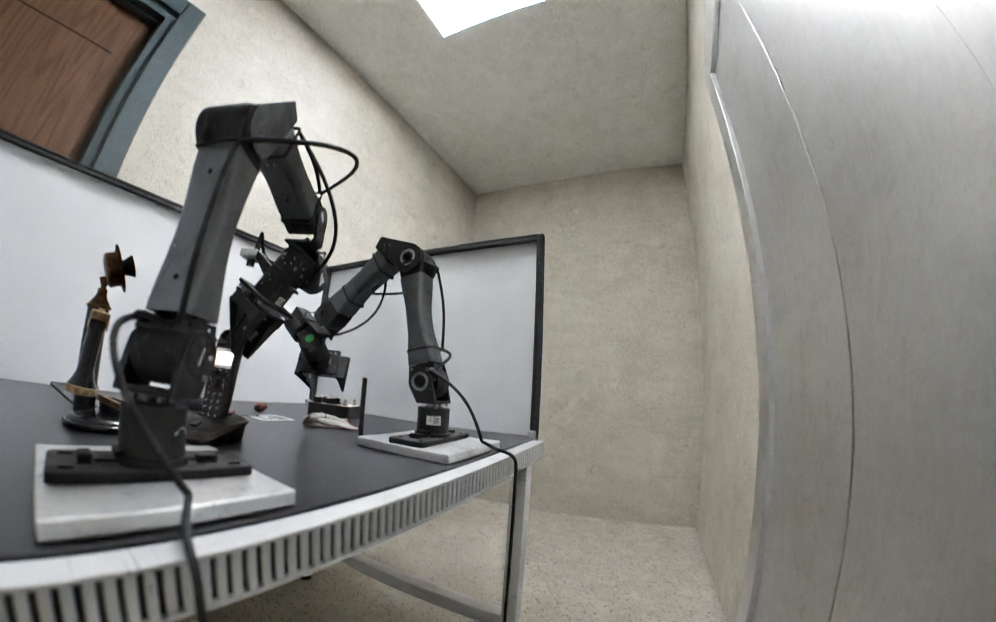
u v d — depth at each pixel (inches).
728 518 45.37
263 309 19.97
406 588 36.43
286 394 47.93
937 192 8.31
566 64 64.06
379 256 29.63
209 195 11.52
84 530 4.84
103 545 4.98
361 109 69.56
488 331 41.17
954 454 7.42
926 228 9.38
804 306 23.96
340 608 38.91
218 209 11.55
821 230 19.95
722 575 42.51
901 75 8.53
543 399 96.93
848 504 15.08
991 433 5.68
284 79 50.96
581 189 104.61
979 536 5.12
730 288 51.64
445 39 59.56
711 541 54.22
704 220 69.39
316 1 48.58
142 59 29.09
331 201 18.38
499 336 40.42
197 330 10.75
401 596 44.54
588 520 81.64
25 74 17.51
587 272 98.72
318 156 59.88
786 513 24.31
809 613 15.92
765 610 23.48
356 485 14.57
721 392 59.05
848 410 16.70
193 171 11.44
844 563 13.80
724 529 46.63
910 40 7.17
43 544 3.87
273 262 22.34
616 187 99.63
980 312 6.61
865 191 13.82
